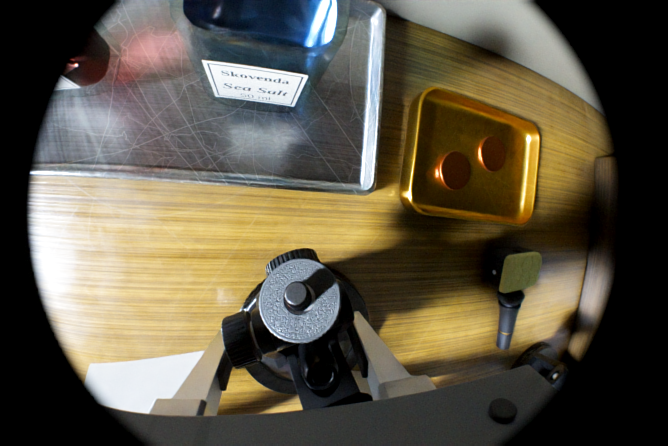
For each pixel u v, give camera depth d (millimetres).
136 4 99
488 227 166
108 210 108
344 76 129
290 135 124
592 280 196
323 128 128
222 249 123
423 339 159
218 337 99
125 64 102
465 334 168
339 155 131
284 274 70
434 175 147
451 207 152
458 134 149
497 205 162
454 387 54
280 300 67
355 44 129
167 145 110
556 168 182
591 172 199
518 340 185
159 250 116
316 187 119
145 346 116
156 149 109
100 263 109
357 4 120
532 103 171
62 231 103
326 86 127
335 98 128
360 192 125
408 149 137
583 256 203
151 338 117
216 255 123
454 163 148
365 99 132
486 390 51
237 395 130
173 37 106
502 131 159
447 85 150
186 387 72
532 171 160
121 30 99
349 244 140
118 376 105
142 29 102
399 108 142
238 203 124
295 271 70
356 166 134
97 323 109
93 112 100
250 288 128
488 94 159
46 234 100
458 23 135
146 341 116
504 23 126
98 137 101
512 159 163
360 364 89
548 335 197
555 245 188
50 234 101
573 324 209
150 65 105
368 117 132
